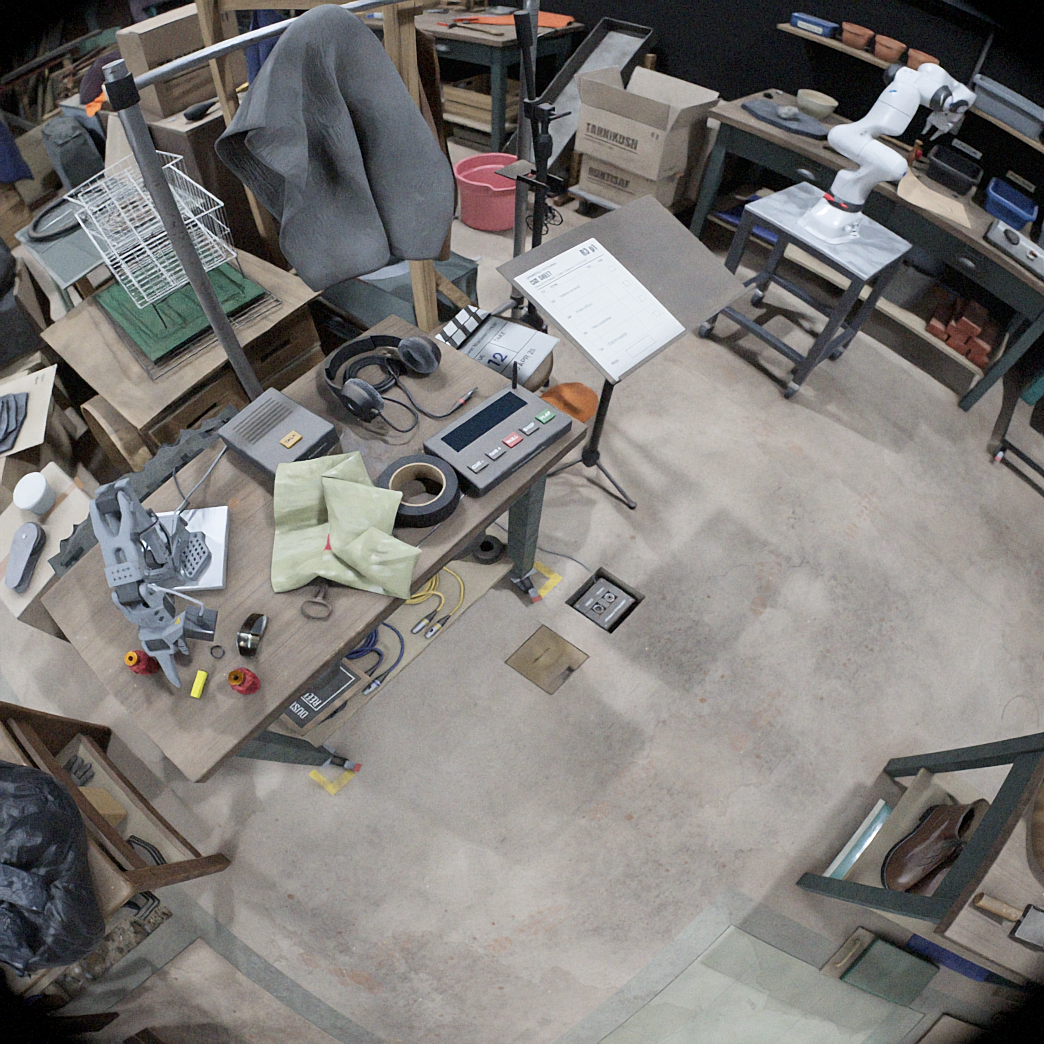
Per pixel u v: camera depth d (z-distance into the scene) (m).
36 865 0.793
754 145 1.923
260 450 0.992
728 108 1.881
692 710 1.699
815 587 1.875
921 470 2.094
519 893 1.453
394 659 1.525
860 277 1.590
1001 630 1.813
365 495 0.945
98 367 1.558
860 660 1.768
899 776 1.554
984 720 1.668
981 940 0.708
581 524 1.948
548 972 1.340
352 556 0.912
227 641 0.902
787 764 1.625
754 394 2.206
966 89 1.308
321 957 1.327
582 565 1.888
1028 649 1.779
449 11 2.379
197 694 0.852
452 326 1.566
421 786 1.584
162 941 1.290
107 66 0.527
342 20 0.713
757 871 1.479
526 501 1.292
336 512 0.944
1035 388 2.023
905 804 1.360
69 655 1.680
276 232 2.003
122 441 1.609
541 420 1.043
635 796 1.586
